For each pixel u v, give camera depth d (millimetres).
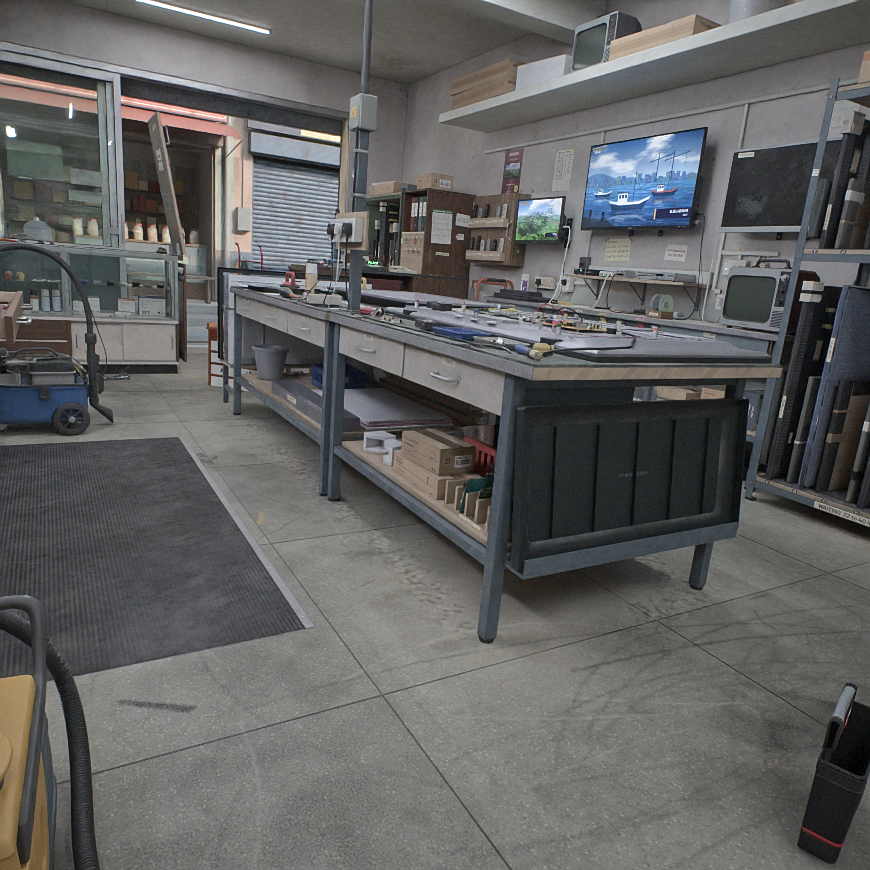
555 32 4627
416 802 1239
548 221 5029
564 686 1632
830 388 2926
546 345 1668
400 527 2542
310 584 2036
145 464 3016
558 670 1697
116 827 1132
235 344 3979
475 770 1331
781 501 3277
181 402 4300
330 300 2631
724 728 1525
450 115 5561
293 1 5134
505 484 1679
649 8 4329
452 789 1276
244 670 1588
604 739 1454
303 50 6320
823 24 3039
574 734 1462
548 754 1394
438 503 2077
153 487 2736
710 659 1808
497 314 2359
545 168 5305
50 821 945
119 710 1416
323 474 2778
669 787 1330
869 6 2817
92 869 979
